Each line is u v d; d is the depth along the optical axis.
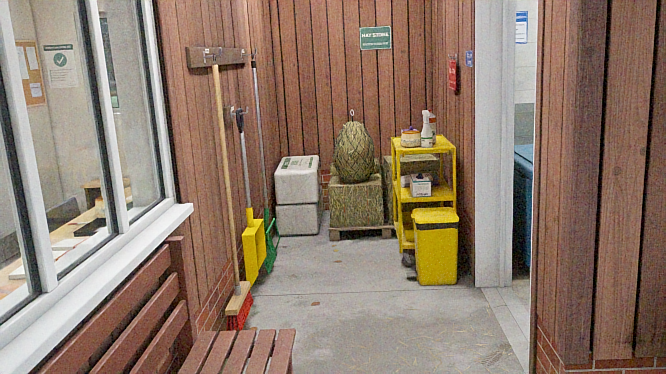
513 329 3.292
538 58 2.308
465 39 3.885
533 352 2.573
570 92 1.963
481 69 3.556
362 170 4.976
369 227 4.975
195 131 2.857
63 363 1.465
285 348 2.297
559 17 2.074
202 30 3.096
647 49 1.886
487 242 3.815
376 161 5.492
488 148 3.669
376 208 4.962
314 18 5.549
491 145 3.664
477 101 3.602
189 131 2.761
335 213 4.992
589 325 2.109
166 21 2.478
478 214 3.772
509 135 3.645
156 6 2.415
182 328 2.378
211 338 2.414
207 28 3.191
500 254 3.819
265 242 4.250
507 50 3.525
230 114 3.550
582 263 2.054
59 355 1.453
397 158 4.093
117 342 1.760
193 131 2.823
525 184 3.875
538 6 2.279
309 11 5.539
